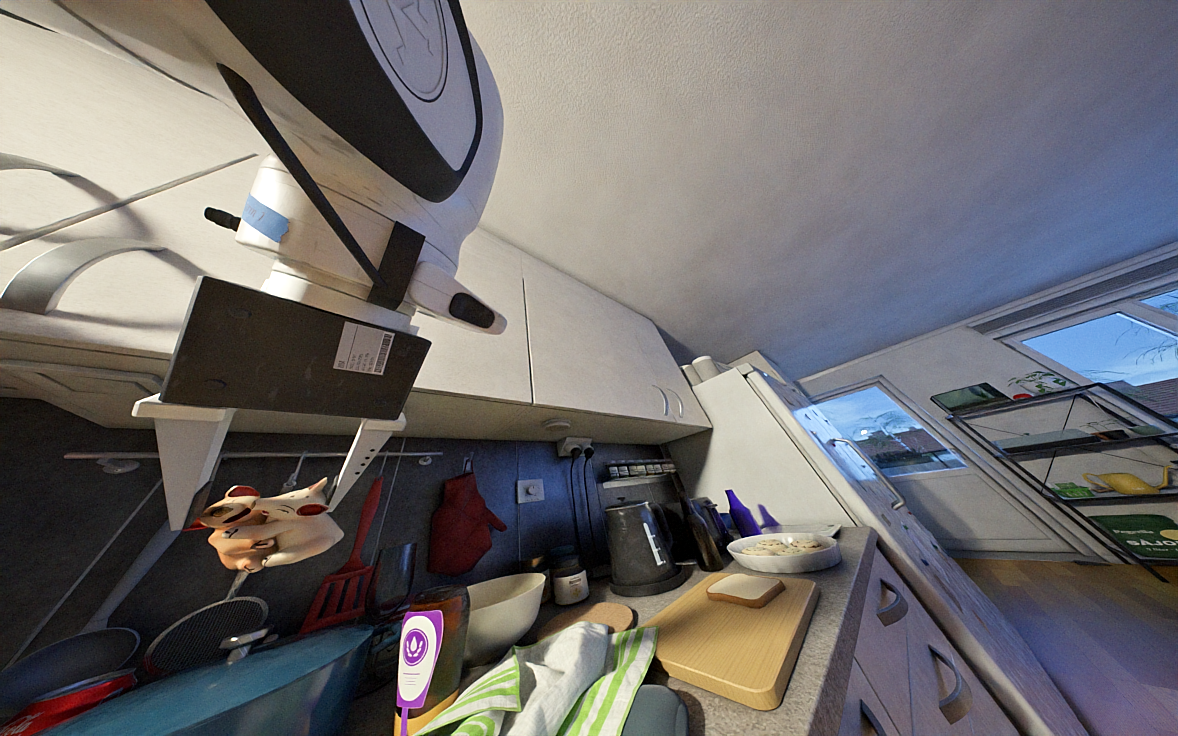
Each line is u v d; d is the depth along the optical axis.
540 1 0.544
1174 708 0.787
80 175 0.333
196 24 0.060
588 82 0.659
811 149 0.876
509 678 0.266
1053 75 0.790
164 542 0.351
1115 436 1.557
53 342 0.252
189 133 0.465
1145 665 0.935
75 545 0.339
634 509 0.605
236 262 0.383
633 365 1.029
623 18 0.579
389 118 0.084
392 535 0.528
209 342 0.117
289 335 0.131
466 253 0.782
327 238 0.117
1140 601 1.254
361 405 0.163
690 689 0.247
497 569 0.601
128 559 0.354
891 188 1.048
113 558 0.348
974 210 1.212
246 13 0.058
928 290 1.774
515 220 0.942
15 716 0.228
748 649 0.272
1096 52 0.756
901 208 1.142
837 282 1.547
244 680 0.220
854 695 0.279
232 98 0.080
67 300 0.266
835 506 0.793
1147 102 0.899
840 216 1.132
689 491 1.175
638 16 0.580
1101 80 0.820
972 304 2.054
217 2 0.056
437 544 0.532
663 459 1.193
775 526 0.852
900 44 0.681
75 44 0.438
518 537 0.670
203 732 0.186
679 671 0.263
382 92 0.077
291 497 0.175
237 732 0.194
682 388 1.209
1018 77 0.782
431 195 0.123
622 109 0.715
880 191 1.053
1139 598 1.276
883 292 1.715
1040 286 1.955
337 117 0.080
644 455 1.219
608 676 0.254
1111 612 1.214
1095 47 0.745
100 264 0.296
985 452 2.060
